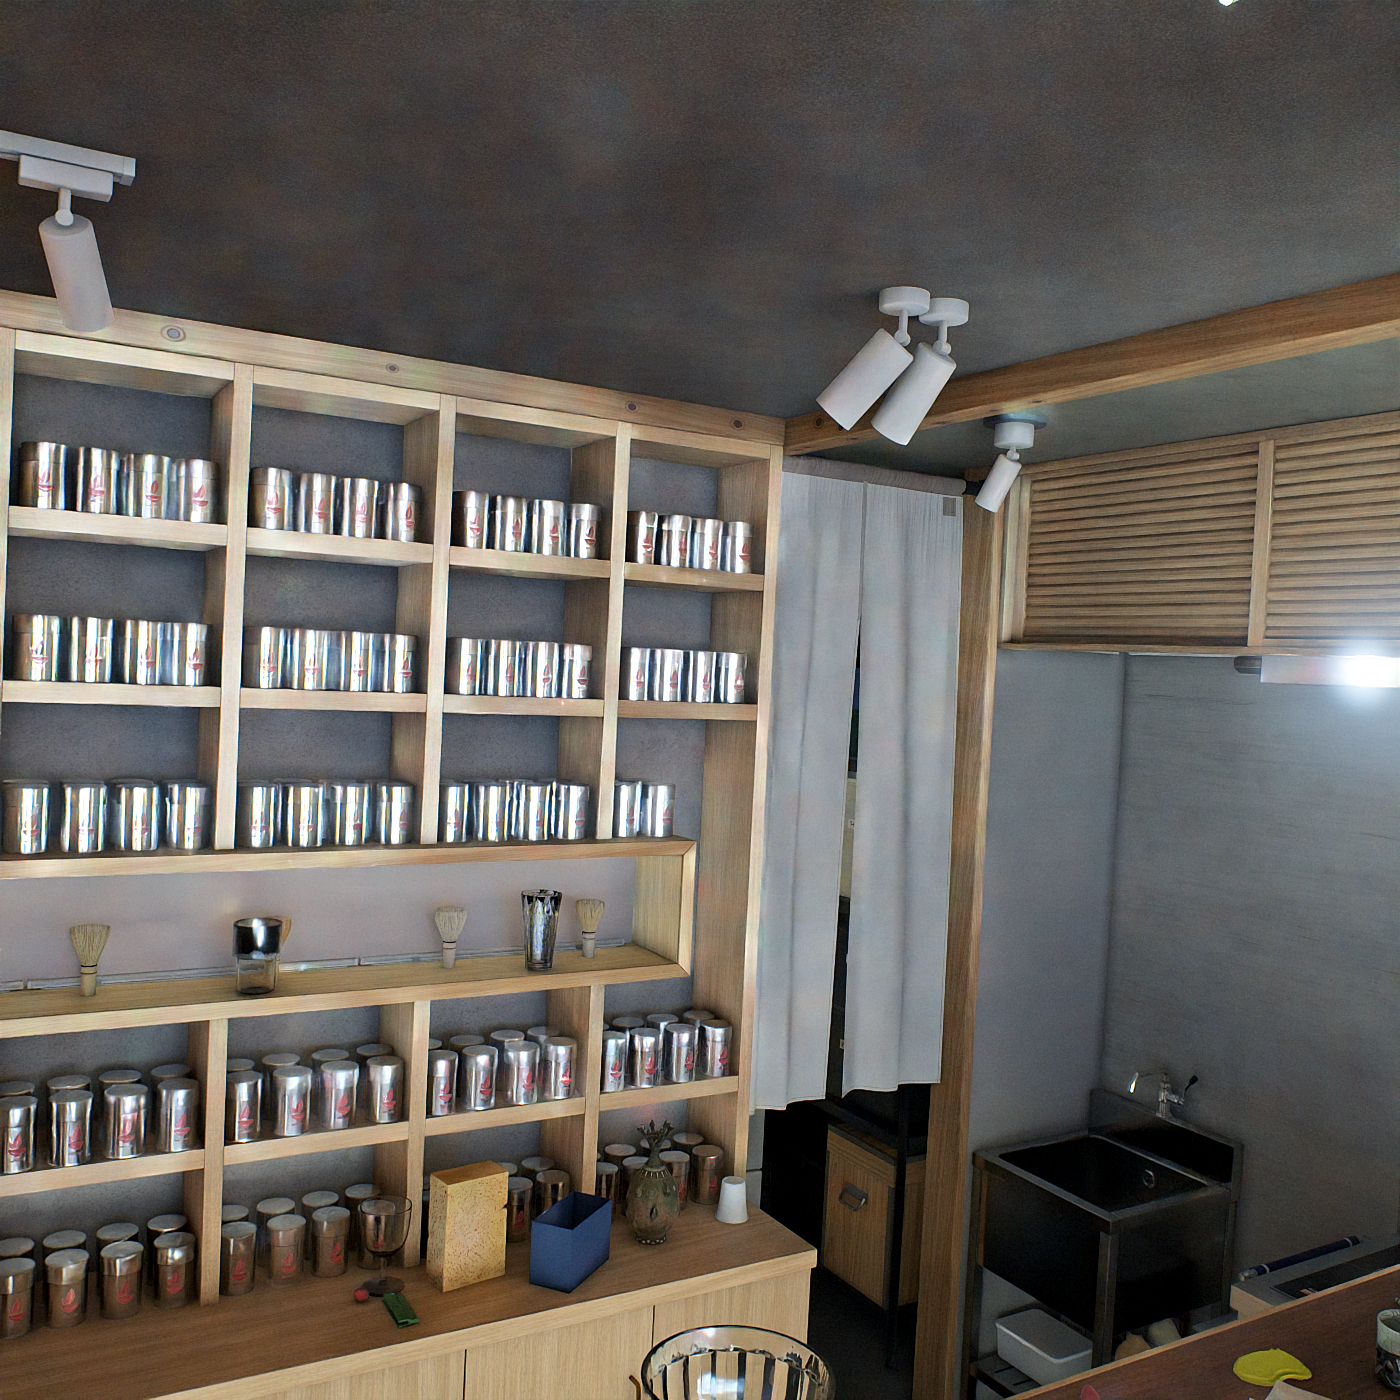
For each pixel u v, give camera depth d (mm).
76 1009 2043
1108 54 1058
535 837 2465
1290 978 2960
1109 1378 1672
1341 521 2404
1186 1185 3119
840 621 2950
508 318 1993
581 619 2617
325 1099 2301
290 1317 2170
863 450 3024
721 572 2638
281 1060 2338
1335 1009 2862
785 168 1339
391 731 2513
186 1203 2323
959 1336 3224
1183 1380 1674
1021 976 3267
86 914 2204
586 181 1403
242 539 2159
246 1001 2151
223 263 1771
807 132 1245
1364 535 2363
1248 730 3075
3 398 1970
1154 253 1541
